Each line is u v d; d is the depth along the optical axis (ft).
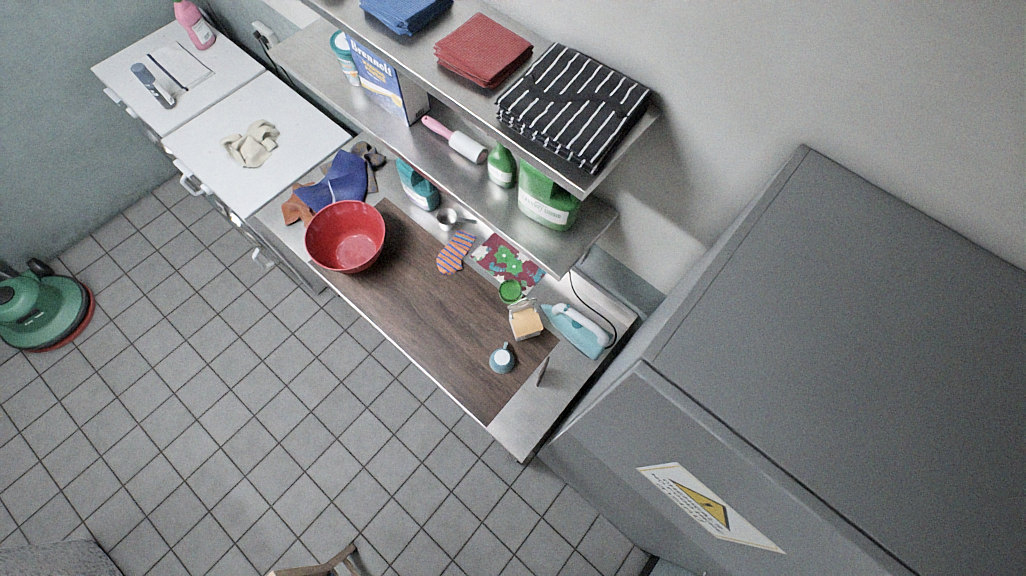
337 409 7.906
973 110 1.970
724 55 2.530
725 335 2.093
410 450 7.665
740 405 1.966
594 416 3.071
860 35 2.053
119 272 8.848
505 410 5.173
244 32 7.799
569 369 5.382
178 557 6.964
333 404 7.939
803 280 2.217
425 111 4.586
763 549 2.602
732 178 3.078
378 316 5.583
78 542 6.678
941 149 2.150
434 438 7.752
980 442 1.927
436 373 5.316
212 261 8.991
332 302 8.704
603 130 2.793
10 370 8.040
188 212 9.429
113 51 7.652
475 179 4.314
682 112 2.977
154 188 9.618
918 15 1.875
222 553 6.999
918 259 2.280
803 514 1.880
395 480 7.473
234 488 7.367
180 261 8.974
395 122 4.571
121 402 7.866
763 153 2.791
